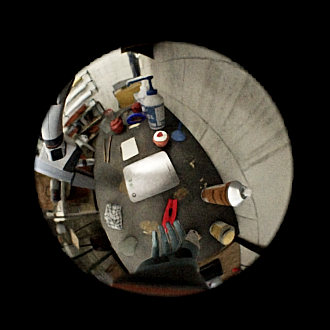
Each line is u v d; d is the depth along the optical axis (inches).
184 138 14.25
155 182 11.48
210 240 8.03
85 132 63.96
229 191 4.98
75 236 15.57
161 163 12.43
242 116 4.16
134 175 12.08
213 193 7.47
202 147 13.79
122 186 12.30
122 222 10.15
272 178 2.70
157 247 3.86
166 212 9.74
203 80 5.07
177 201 10.98
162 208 10.78
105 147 15.90
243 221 7.09
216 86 4.40
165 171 11.94
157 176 11.77
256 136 3.66
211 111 7.76
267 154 2.99
